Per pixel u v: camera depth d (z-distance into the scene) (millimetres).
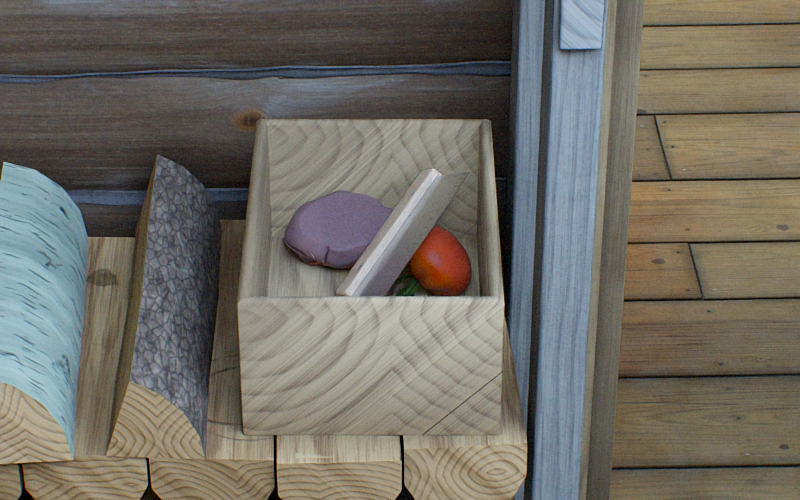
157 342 2001
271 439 2006
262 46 2233
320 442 2002
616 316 2427
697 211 3525
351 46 2237
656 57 3968
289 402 1989
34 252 2125
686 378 3145
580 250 1890
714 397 3108
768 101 3832
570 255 1892
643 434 3034
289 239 2208
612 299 2414
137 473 1997
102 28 2214
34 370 1976
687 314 3281
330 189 2238
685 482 2946
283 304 1930
